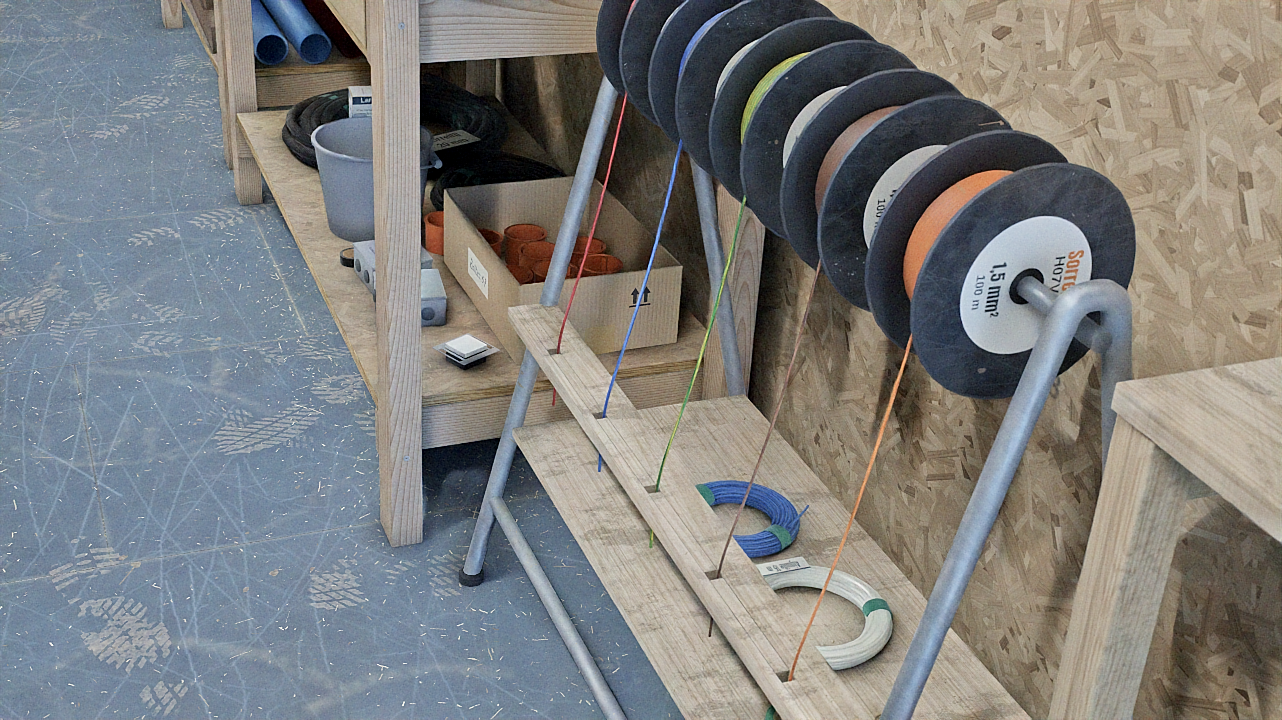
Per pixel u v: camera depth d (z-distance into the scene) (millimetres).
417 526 2304
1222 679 1551
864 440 2159
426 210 2874
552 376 1928
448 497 2428
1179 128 1509
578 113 3058
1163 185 1539
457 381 2335
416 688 2041
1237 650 1526
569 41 2122
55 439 2510
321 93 3575
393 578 2242
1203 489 1198
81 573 2214
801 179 1457
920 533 2051
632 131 2808
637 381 2416
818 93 1524
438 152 2979
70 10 4441
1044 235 1283
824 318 2223
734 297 2323
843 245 1416
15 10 4412
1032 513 1813
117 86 3930
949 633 1804
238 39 3185
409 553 2296
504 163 2936
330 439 2554
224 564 2249
